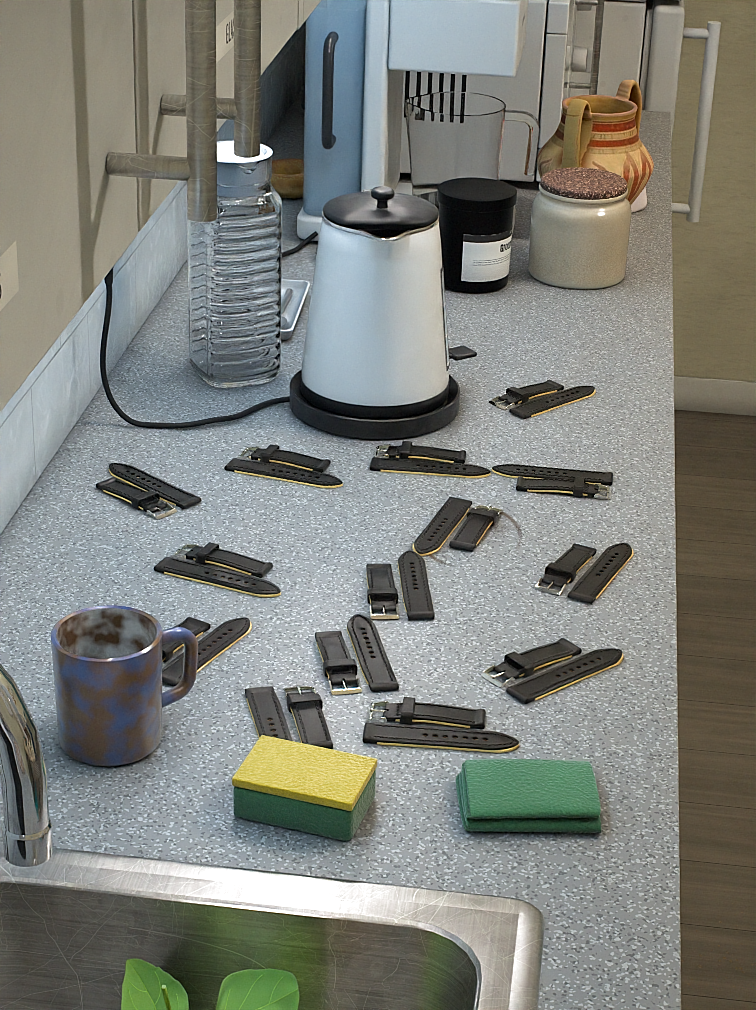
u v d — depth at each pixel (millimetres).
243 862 1332
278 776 1366
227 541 1759
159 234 2277
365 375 1950
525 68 2675
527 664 1560
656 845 1365
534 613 1658
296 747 1399
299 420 2006
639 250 2532
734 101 4035
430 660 1582
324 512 1818
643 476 1911
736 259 4186
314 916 1284
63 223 710
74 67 707
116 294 2099
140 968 1285
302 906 1288
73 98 709
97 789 1404
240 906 1290
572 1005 1212
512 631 1629
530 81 2683
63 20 687
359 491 1860
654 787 1429
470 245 2333
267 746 1399
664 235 2591
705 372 4311
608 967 1246
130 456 1915
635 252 2524
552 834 1373
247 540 1762
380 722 1495
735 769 3067
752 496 3962
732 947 2674
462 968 1263
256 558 1731
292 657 1579
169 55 854
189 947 1307
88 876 1309
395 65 2390
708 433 4240
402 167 2762
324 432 1981
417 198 1974
